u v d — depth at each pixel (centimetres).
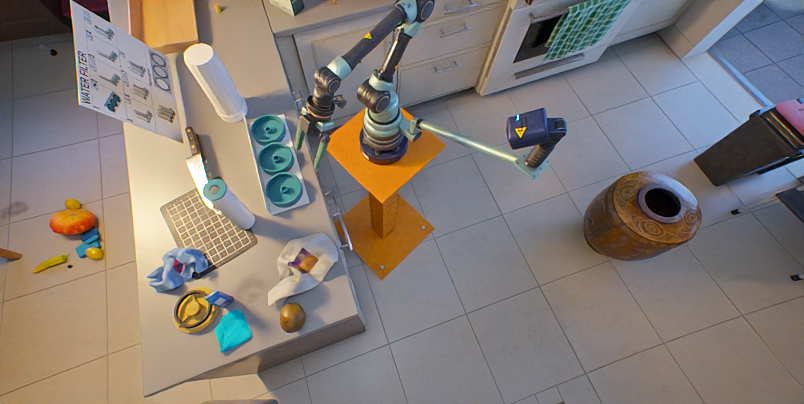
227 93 125.3
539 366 187.5
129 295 199.8
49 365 186.8
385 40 182.9
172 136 128.4
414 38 188.8
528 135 67.7
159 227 120.5
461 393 182.2
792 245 215.2
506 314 197.4
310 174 128.9
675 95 256.9
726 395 184.9
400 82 214.9
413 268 206.7
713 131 245.2
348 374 184.9
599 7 200.9
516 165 80.8
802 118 187.7
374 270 204.7
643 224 170.3
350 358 187.8
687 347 192.7
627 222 171.8
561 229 217.1
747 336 195.6
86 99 107.5
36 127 241.2
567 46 219.1
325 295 112.2
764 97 255.2
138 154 131.4
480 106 252.6
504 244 213.0
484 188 227.4
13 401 181.3
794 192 200.2
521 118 69.4
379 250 209.4
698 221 171.0
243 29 156.2
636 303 200.8
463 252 210.8
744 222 220.2
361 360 187.5
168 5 159.9
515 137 68.9
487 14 192.4
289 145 133.3
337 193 225.0
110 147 236.3
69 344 190.4
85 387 182.9
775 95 256.3
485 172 232.0
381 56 191.7
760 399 184.8
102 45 122.1
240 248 117.7
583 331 194.6
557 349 190.8
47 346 190.2
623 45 275.2
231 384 182.9
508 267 207.6
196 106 140.1
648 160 236.4
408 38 92.9
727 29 254.2
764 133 195.4
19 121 242.7
